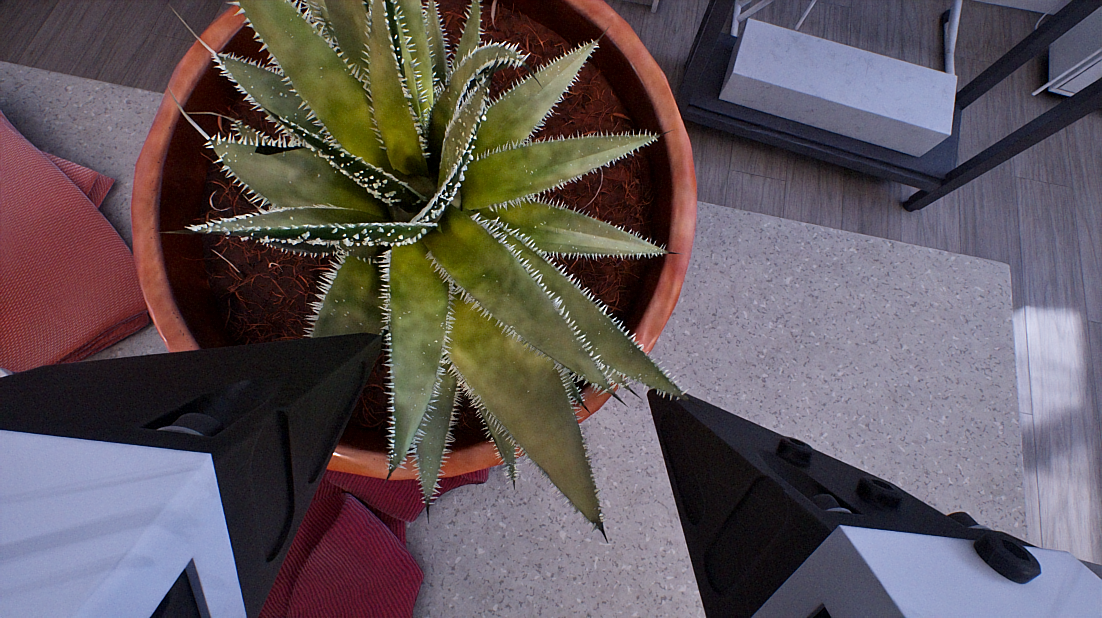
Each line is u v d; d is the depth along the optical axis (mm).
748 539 72
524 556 254
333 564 233
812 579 58
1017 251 1318
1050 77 1446
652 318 140
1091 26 1361
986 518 264
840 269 305
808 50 1188
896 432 277
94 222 292
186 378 59
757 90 1191
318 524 250
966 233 1331
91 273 284
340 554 231
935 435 277
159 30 1470
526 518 259
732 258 306
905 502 71
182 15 1489
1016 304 1274
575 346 84
